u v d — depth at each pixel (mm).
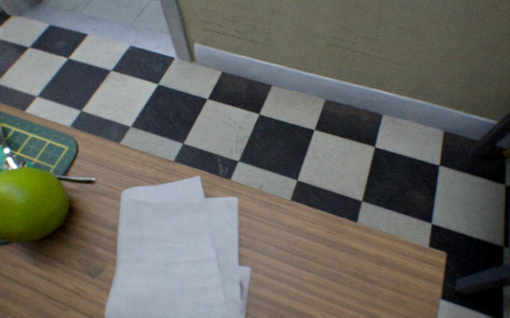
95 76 1487
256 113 1371
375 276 302
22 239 286
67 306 296
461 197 1176
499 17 892
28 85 1475
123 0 1729
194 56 1489
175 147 1304
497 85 1066
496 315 997
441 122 1274
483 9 888
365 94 1292
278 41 1242
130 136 1333
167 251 309
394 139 1294
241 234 322
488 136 1134
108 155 368
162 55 1537
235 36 1298
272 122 1348
